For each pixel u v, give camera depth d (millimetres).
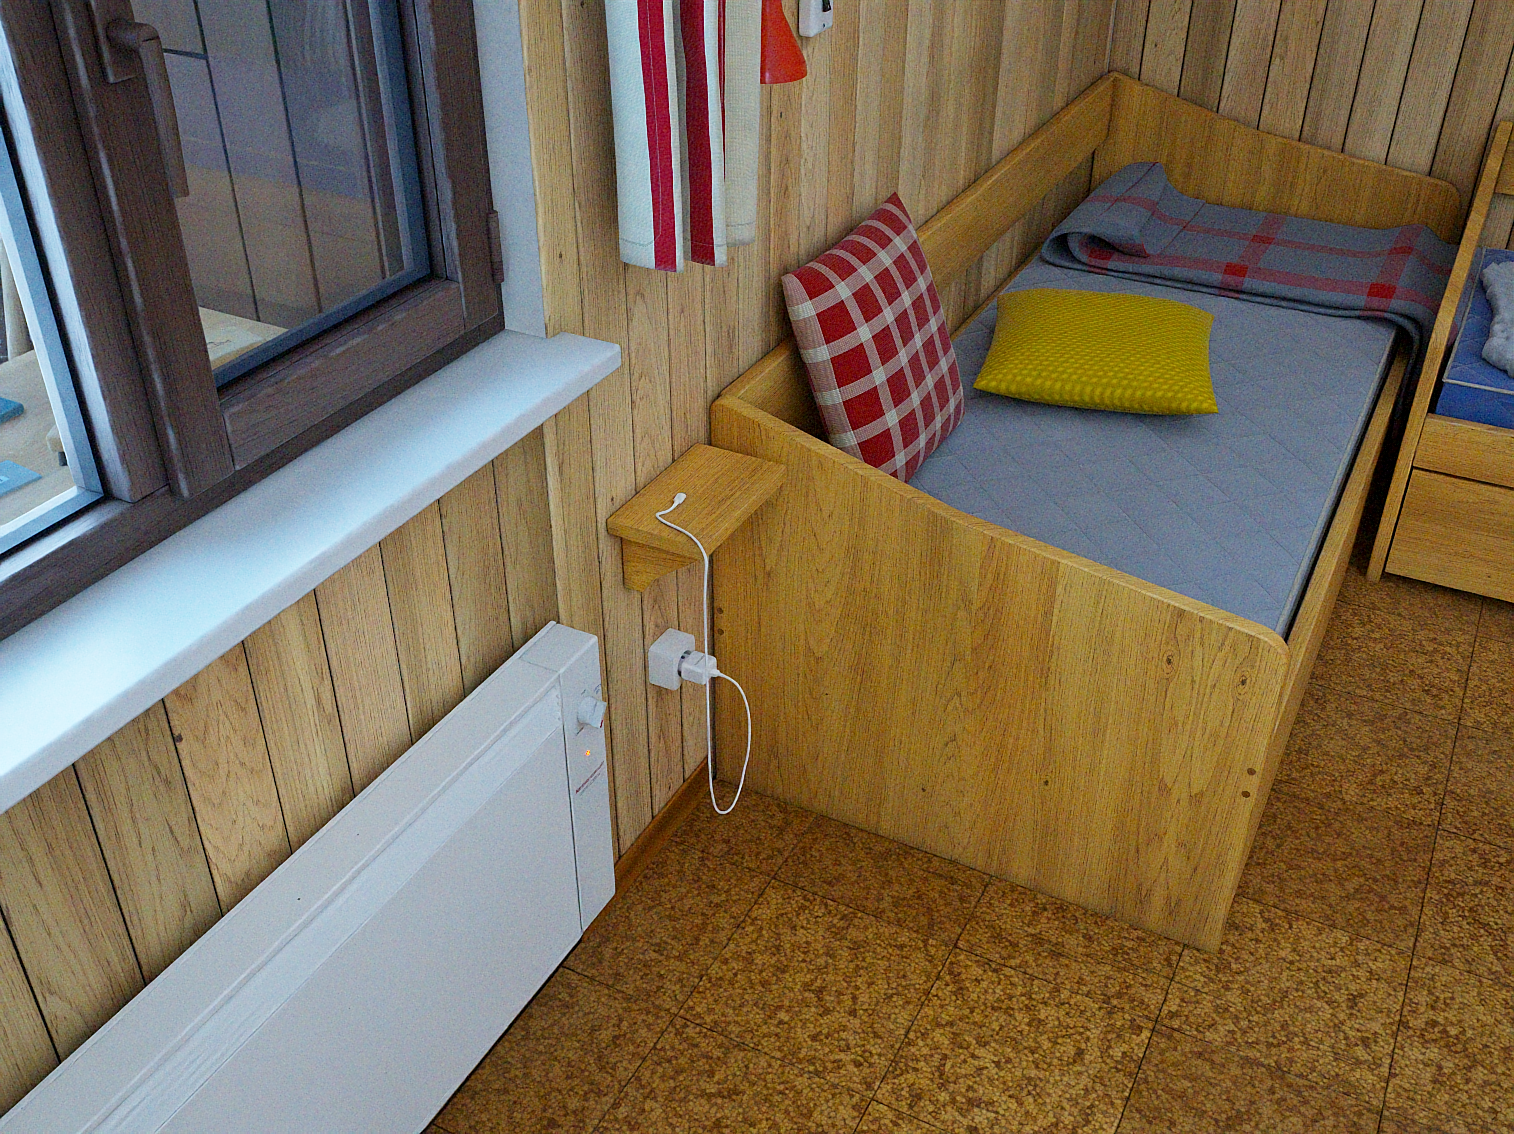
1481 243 3379
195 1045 1325
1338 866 2328
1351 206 3439
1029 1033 2057
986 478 2442
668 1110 1952
